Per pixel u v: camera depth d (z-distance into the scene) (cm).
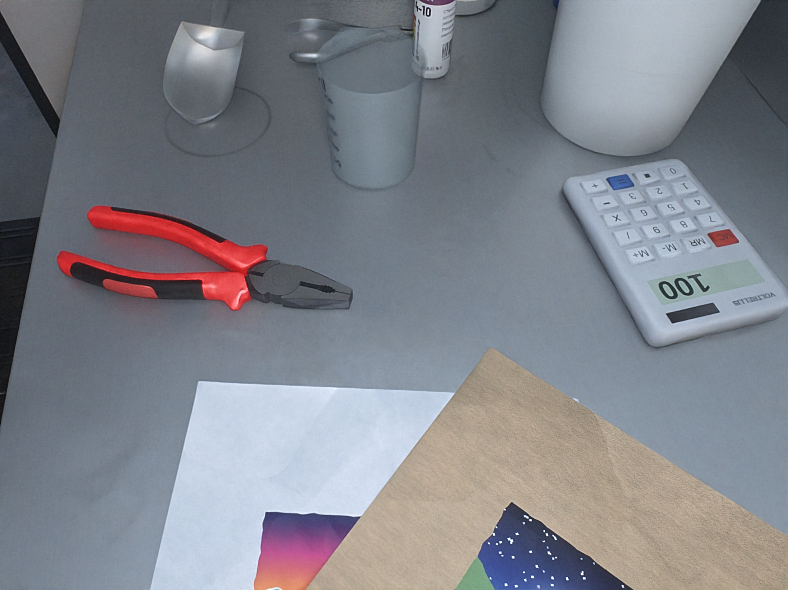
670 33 37.5
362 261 41.3
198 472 32.8
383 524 31.2
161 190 44.9
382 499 31.9
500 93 51.6
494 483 32.6
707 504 32.2
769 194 45.3
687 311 36.9
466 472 32.9
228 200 44.3
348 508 31.8
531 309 39.2
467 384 35.8
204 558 30.4
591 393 35.9
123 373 36.4
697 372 36.8
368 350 37.4
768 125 49.7
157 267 40.9
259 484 32.5
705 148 48.0
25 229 153.2
